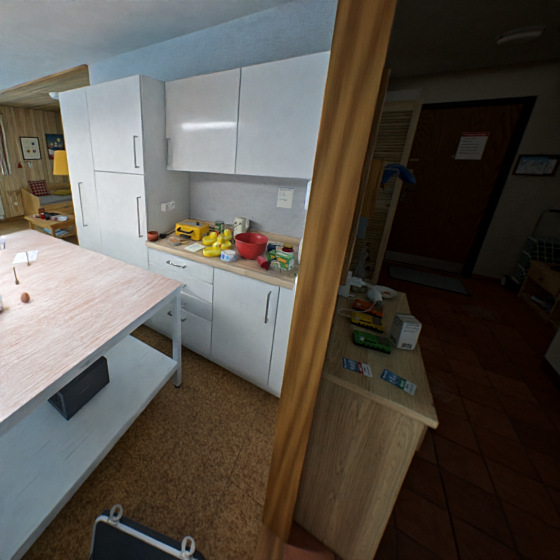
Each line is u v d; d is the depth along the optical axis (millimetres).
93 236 2370
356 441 852
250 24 1687
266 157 1512
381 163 1081
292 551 1021
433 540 1051
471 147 2927
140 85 1635
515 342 2130
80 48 2248
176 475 1257
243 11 1636
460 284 3019
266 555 1010
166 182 2016
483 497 1182
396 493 816
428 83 3003
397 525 1093
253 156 1556
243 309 1573
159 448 1370
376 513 872
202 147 1749
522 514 1126
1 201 5422
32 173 5920
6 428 770
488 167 2888
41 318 1194
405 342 942
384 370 859
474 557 1007
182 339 1979
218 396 1659
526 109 2634
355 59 553
